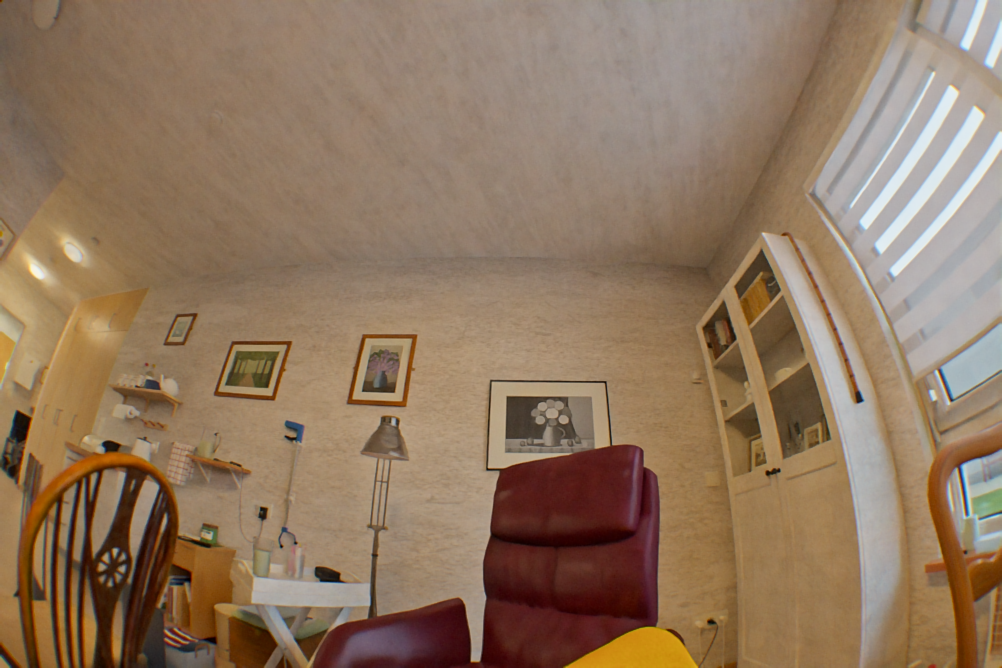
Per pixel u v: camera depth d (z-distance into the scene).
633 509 0.845
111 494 1.125
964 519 0.493
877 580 0.646
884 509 0.756
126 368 1.938
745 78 1.175
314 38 1.035
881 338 0.950
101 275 2.128
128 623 0.283
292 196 1.840
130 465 0.358
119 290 2.393
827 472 0.939
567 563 0.901
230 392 1.875
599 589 0.791
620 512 0.845
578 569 0.865
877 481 0.805
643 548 0.784
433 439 1.812
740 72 1.155
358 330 2.121
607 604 0.763
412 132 1.562
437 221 2.120
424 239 2.256
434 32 1.109
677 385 1.976
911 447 0.769
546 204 2.006
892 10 0.416
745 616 1.216
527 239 2.266
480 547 1.562
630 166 1.736
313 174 1.722
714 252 2.276
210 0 0.679
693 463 1.758
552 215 2.081
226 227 1.975
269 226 2.032
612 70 1.264
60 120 0.689
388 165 1.731
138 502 1.303
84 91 0.666
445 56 1.216
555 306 2.221
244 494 1.601
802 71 1.046
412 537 1.571
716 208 1.930
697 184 1.792
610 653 0.493
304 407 1.870
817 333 1.080
